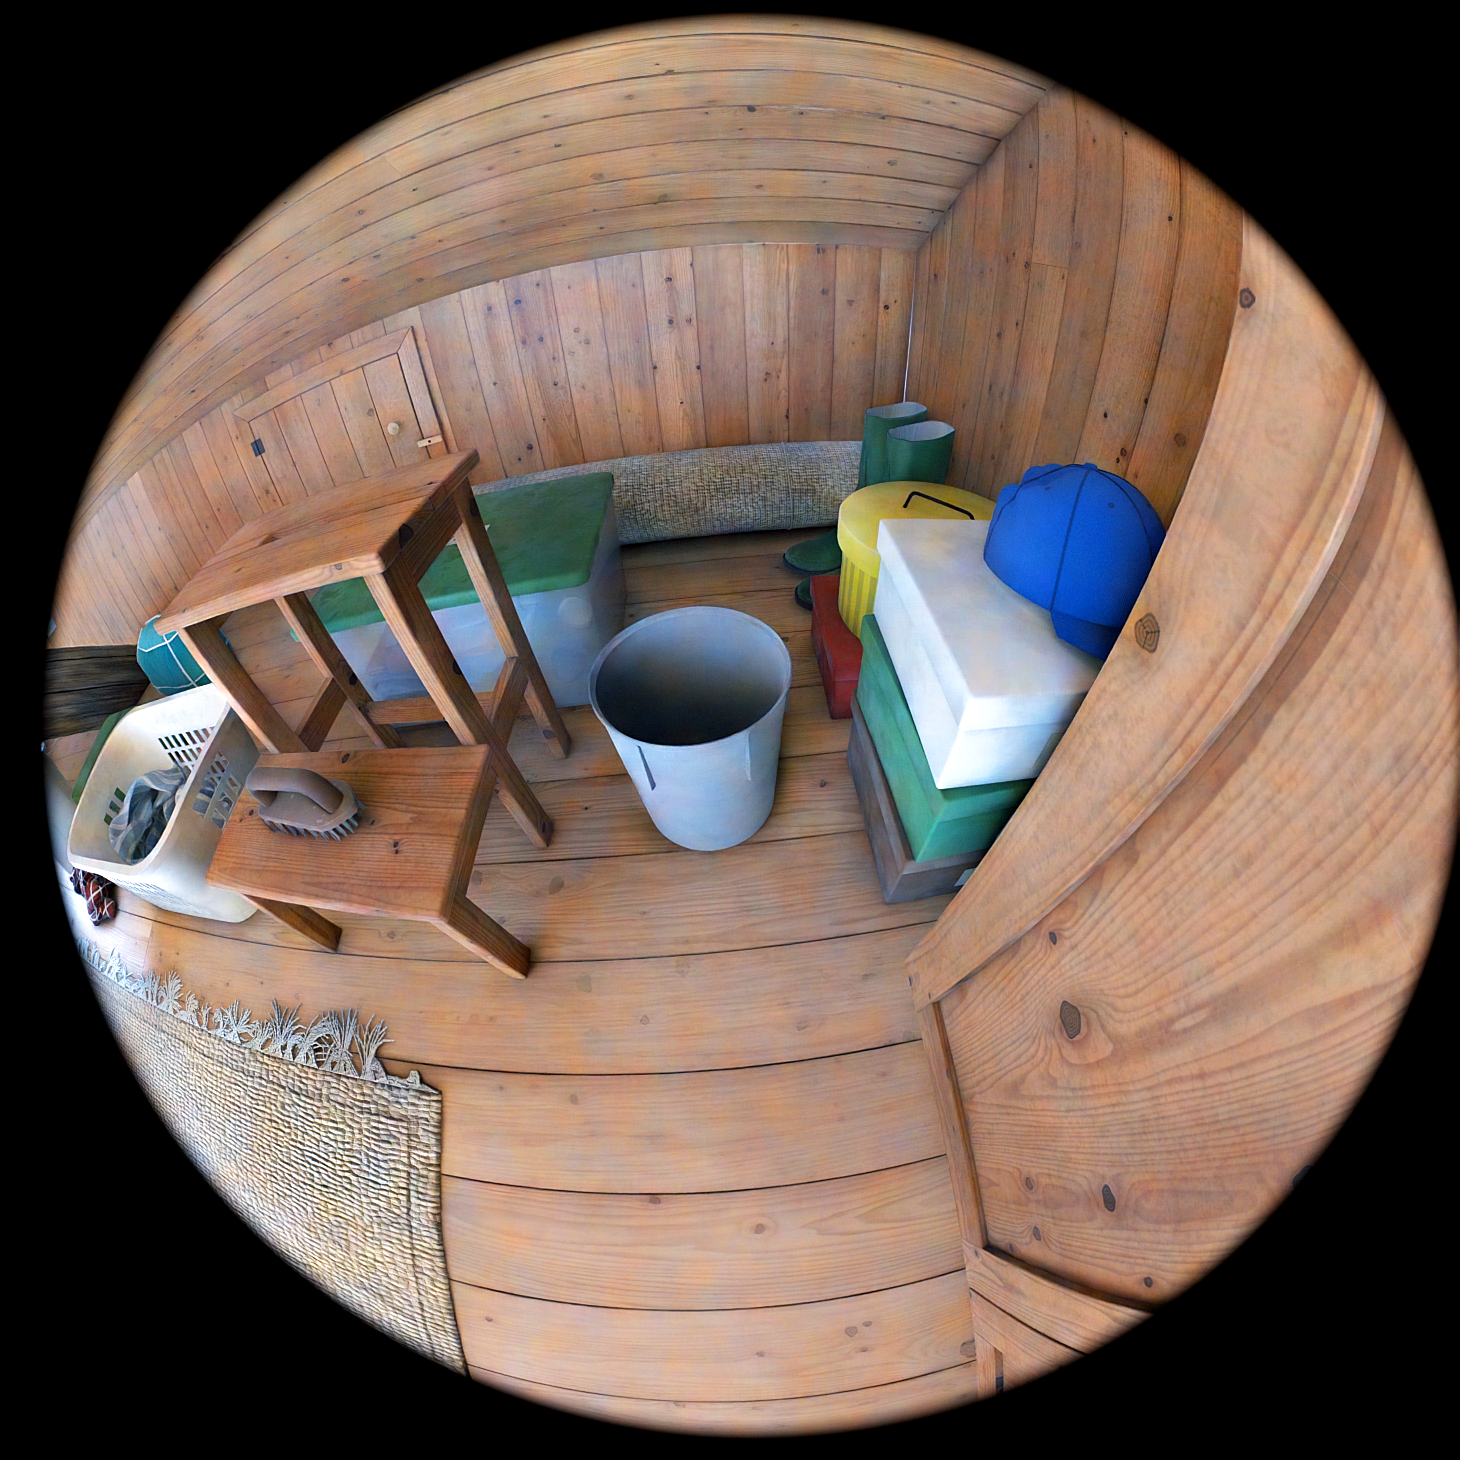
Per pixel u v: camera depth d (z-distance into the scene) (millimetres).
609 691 628
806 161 598
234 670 455
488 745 532
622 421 1206
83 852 408
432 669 453
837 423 1271
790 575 1153
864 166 606
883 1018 559
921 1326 299
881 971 598
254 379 811
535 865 705
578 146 488
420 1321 251
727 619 657
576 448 1242
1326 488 75
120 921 537
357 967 586
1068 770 229
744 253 913
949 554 470
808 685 922
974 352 831
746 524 1208
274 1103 418
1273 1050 98
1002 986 317
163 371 479
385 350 907
